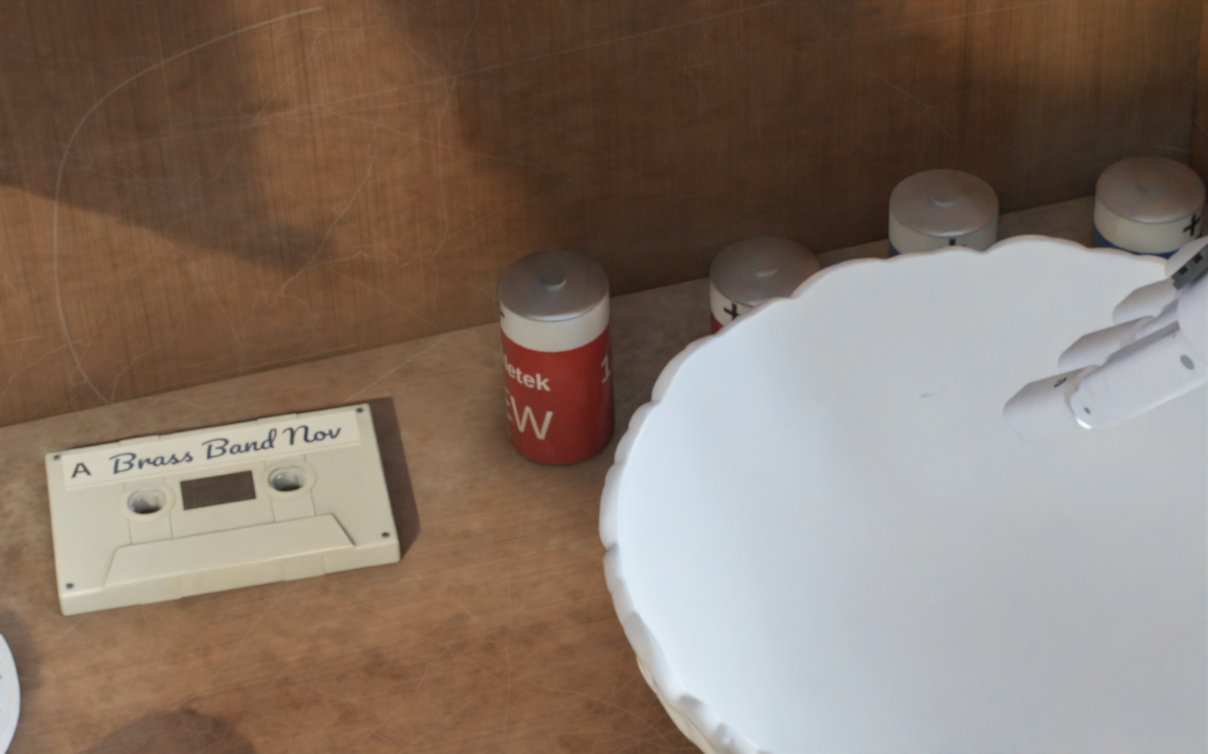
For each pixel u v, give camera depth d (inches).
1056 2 41.41
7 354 40.18
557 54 39.72
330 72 38.95
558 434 39.62
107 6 37.52
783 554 37.50
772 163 41.73
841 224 42.69
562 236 41.50
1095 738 35.91
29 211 38.97
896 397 38.42
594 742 36.57
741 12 40.11
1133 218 39.54
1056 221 43.23
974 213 39.65
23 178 38.65
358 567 38.74
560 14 39.37
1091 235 42.99
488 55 39.44
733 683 35.89
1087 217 43.27
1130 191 39.86
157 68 38.23
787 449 37.87
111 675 37.60
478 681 37.33
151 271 40.02
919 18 40.95
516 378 39.32
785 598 37.23
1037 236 38.03
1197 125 43.03
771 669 36.47
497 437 40.42
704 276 42.58
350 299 41.16
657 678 33.15
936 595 37.61
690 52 40.27
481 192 40.70
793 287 38.72
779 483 37.75
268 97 38.92
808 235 42.64
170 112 38.66
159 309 40.41
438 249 41.06
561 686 37.23
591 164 40.91
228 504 39.17
